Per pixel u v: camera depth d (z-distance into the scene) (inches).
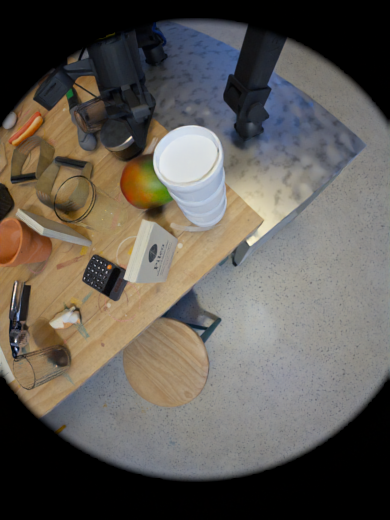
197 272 14.73
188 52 21.51
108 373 44.92
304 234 42.14
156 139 17.02
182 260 15.06
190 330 25.81
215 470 37.39
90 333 15.47
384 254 38.50
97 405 44.20
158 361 25.97
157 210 16.00
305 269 41.10
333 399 36.09
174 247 14.93
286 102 18.38
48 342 16.04
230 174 18.24
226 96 14.56
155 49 19.87
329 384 36.79
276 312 40.87
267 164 17.79
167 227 15.64
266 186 17.52
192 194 8.93
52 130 19.67
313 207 42.59
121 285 15.22
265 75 12.08
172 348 25.90
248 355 40.54
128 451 41.22
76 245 16.84
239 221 14.75
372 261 38.81
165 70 21.56
